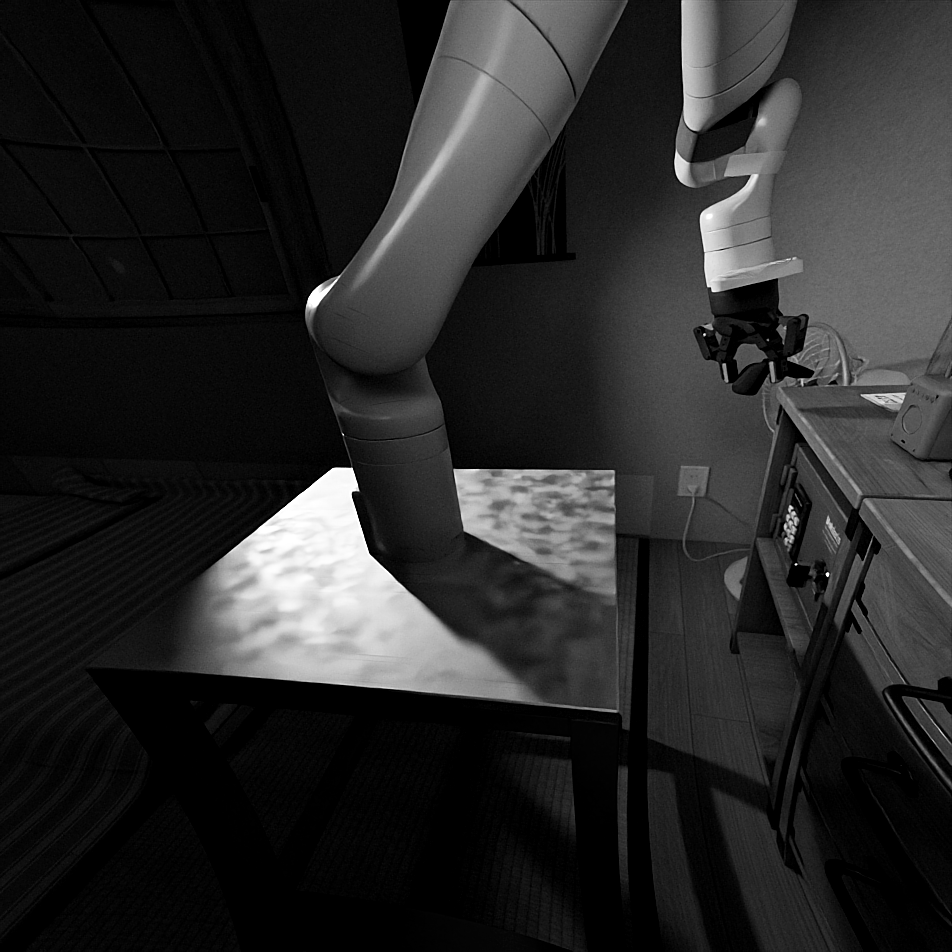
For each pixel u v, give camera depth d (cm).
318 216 137.1
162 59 132.4
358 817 94.4
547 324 139.6
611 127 114.3
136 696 46.1
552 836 89.3
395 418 46.3
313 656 43.7
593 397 148.1
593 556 54.2
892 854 44.1
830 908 73.0
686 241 122.3
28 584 154.5
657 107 111.4
